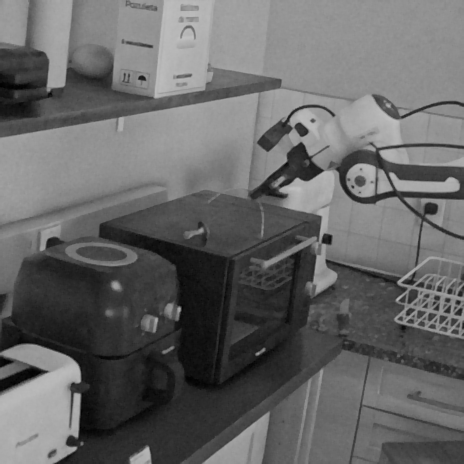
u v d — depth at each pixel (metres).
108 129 2.563
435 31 2.989
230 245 2.187
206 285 2.131
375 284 2.961
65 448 1.750
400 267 3.052
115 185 2.627
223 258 2.109
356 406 2.534
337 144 1.992
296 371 2.280
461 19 2.946
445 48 2.975
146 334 1.932
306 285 2.477
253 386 2.181
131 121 2.650
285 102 3.241
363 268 3.111
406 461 2.117
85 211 2.428
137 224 2.286
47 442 1.699
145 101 2.011
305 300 2.496
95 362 1.866
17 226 2.248
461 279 2.882
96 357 1.866
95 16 2.448
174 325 2.028
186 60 2.140
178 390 1.931
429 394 2.439
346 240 3.143
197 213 2.428
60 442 1.734
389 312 2.723
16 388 1.636
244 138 3.242
